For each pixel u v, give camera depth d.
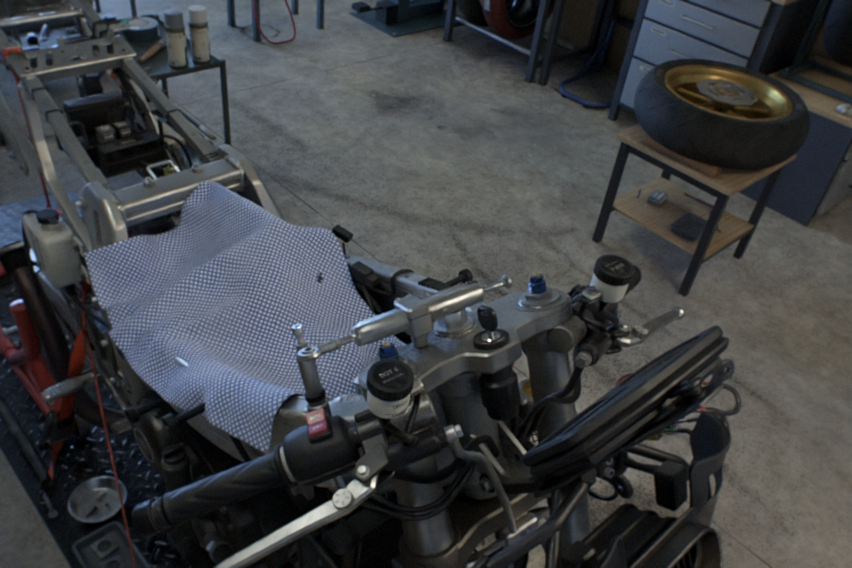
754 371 2.641
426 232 3.088
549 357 0.880
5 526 1.882
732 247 3.252
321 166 3.405
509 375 0.802
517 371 2.512
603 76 4.596
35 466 1.734
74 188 3.058
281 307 1.119
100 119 1.471
